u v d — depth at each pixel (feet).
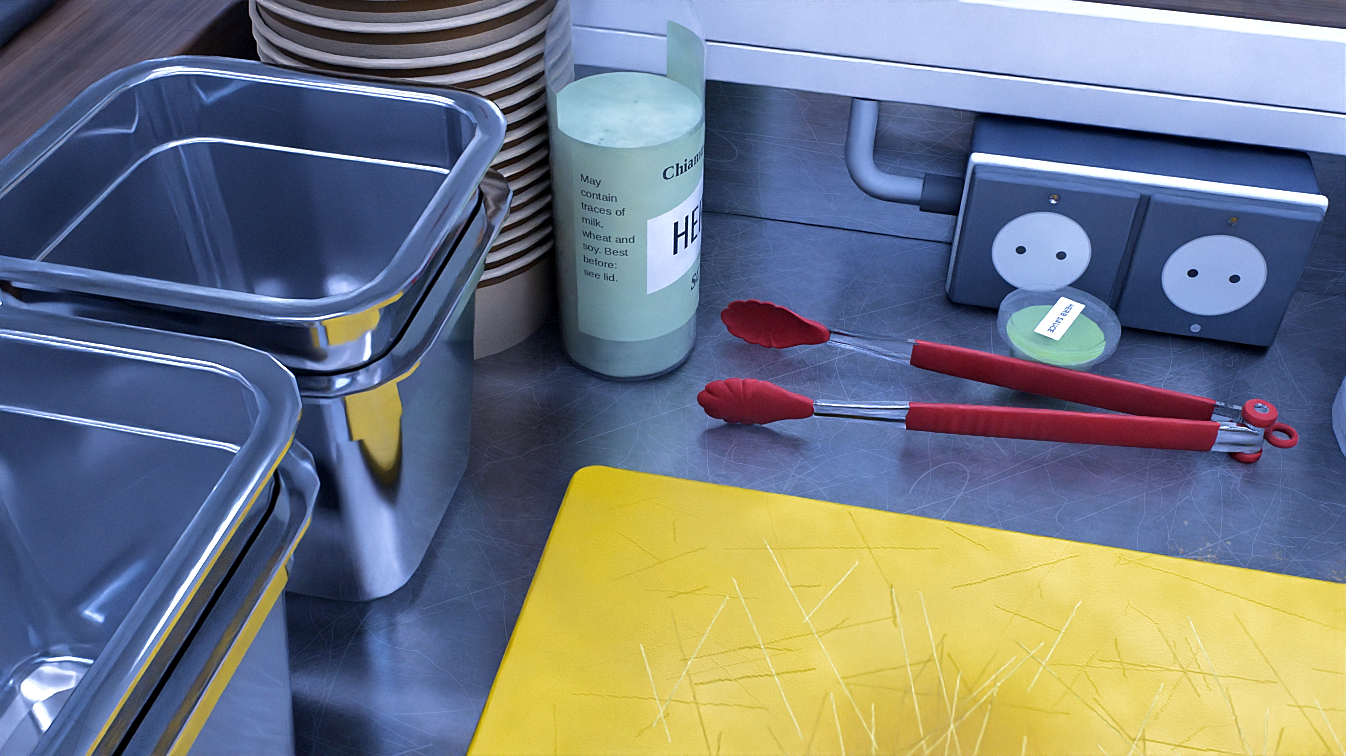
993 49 2.219
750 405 2.097
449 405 1.814
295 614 1.825
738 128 2.482
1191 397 2.090
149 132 1.805
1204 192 2.161
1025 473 2.064
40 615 1.576
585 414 2.151
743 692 1.660
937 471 2.064
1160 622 1.758
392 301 1.404
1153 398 2.109
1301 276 2.426
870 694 1.661
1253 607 1.780
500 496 2.006
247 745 1.395
